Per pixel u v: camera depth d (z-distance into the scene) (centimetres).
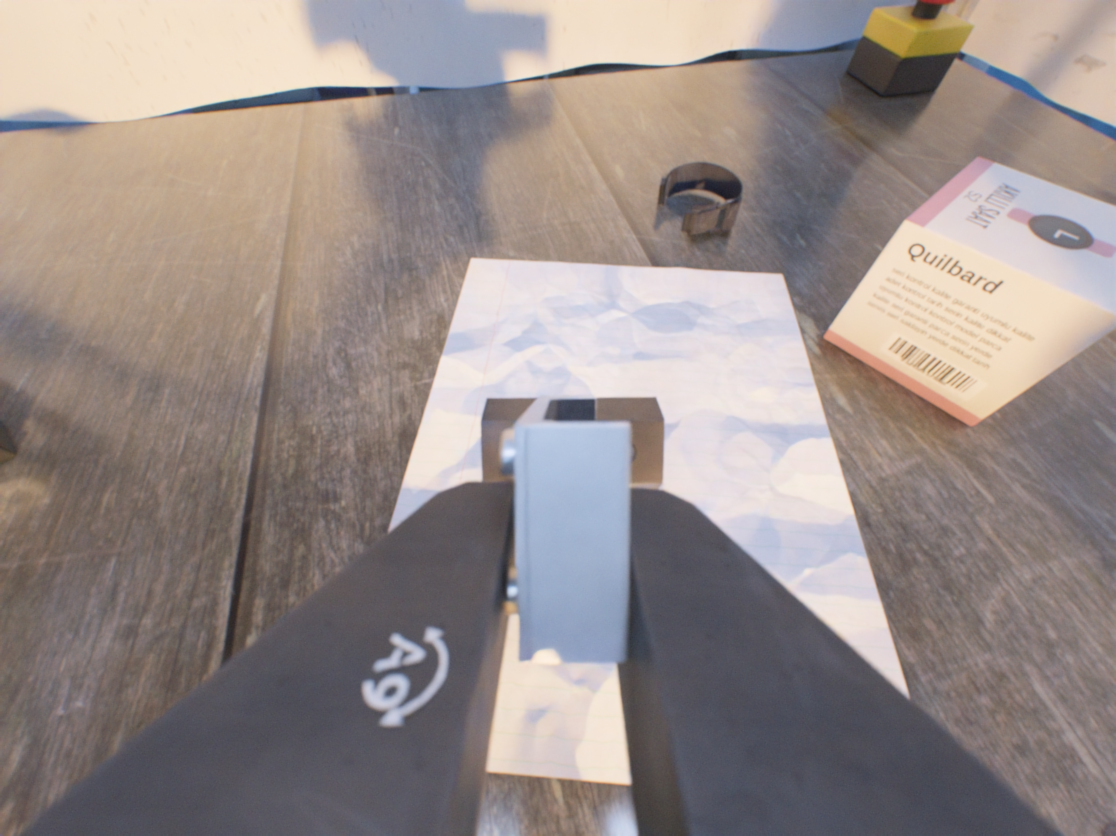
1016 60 48.7
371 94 60.6
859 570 19.1
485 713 5.8
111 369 25.0
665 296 28.6
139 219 32.9
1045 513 20.7
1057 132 41.7
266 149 38.8
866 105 44.6
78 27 36.4
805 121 42.6
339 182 35.9
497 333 26.7
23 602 18.2
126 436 22.6
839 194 35.6
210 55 41.3
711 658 5.4
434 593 6.1
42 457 21.9
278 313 27.6
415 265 30.3
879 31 44.6
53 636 17.5
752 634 5.7
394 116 42.5
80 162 37.3
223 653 17.2
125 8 36.9
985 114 43.7
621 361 25.6
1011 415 23.8
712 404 23.9
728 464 21.9
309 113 42.7
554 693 16.5
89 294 28.4
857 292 23.7
